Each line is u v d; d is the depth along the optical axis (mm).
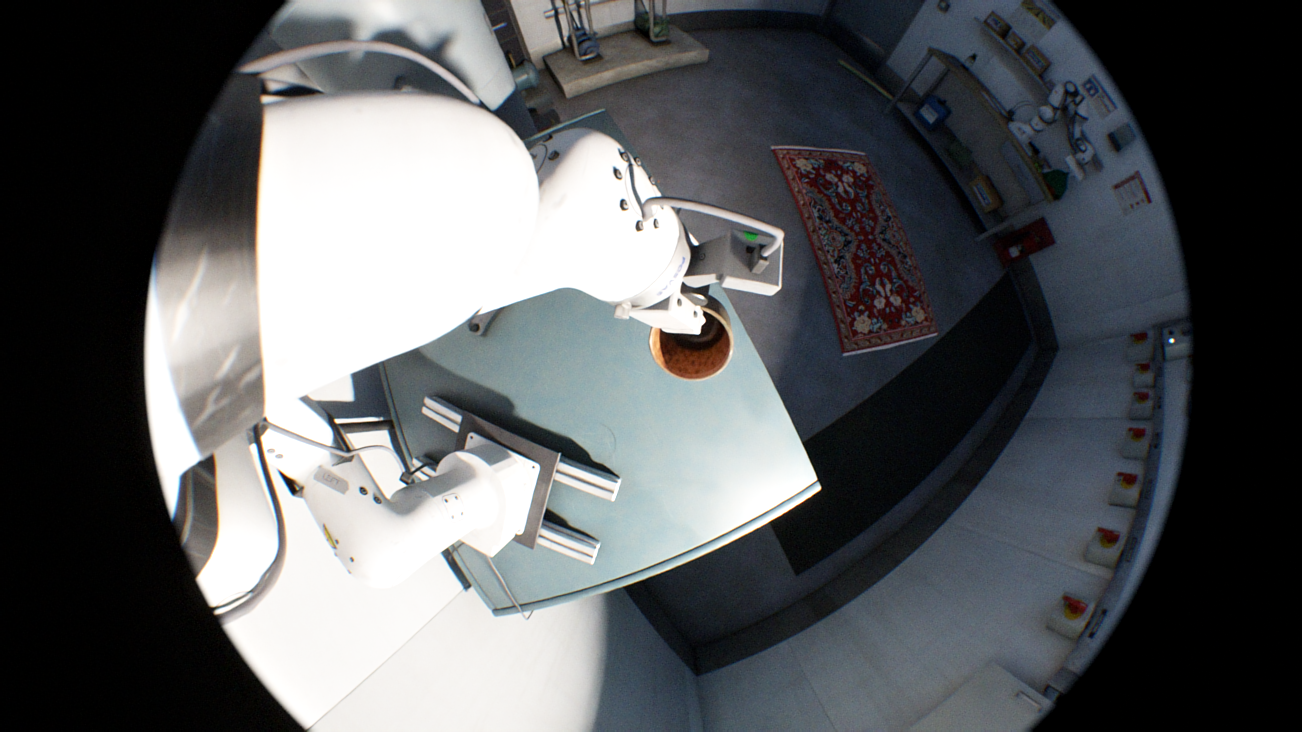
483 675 290
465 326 456
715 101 1695
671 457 440
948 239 1623
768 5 1621
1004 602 447
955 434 1440
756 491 435
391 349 59
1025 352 1538
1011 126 818
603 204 113
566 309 463
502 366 450
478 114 52
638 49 1615
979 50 709
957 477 1368
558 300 465
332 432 156
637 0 1374
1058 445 782
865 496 1390
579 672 506
